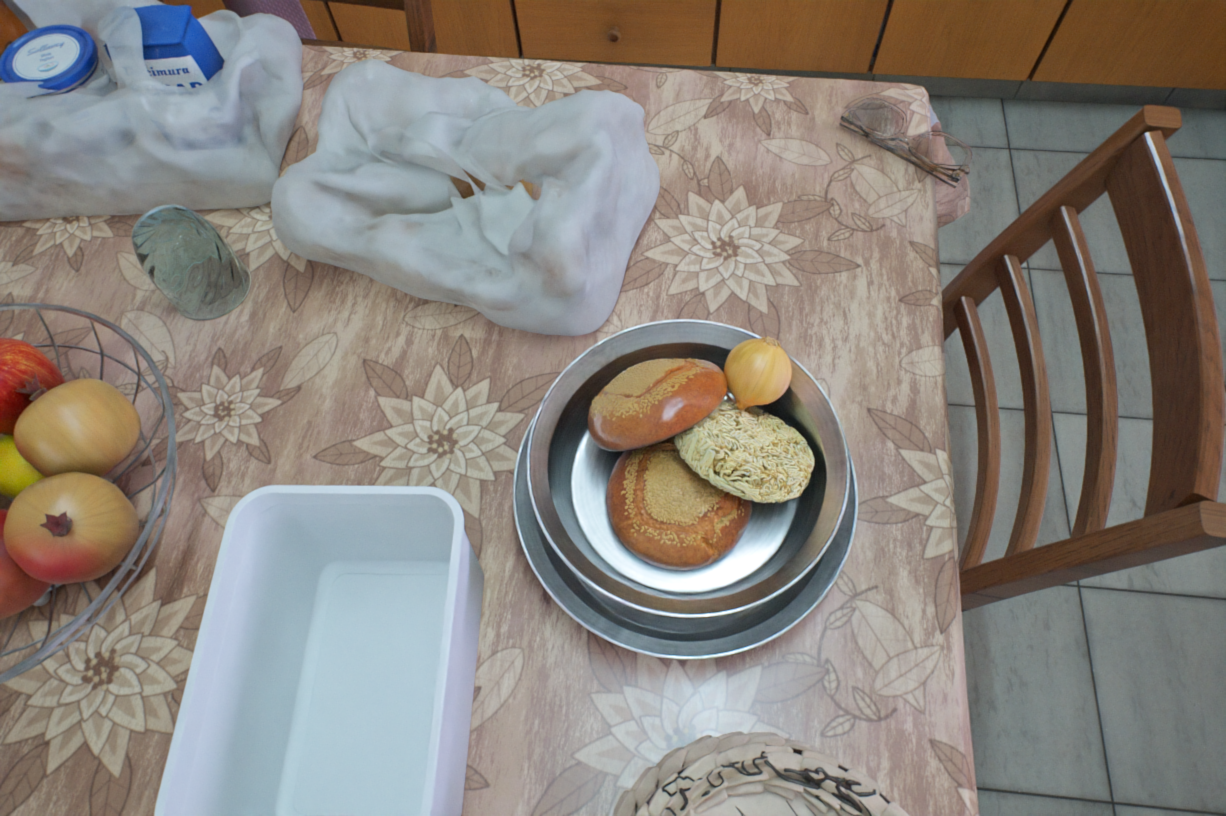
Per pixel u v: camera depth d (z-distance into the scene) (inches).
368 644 26.26
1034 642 55.10
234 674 22.00
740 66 74.73
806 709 25.08
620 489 24.72
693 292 32.25
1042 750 52.06
